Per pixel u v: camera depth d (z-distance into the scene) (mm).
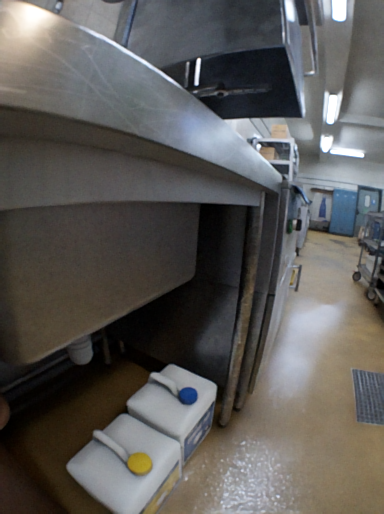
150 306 815
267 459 559
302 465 516
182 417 492
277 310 778
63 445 516
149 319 834
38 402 660
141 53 642
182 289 728
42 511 160
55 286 214
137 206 311
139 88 89
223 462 556
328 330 1405
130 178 147
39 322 198
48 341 210
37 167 86
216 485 470
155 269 381
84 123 73
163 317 796
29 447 455
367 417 669
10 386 510
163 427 467
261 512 368
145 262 353
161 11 557
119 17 632
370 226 4583
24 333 183
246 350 665
